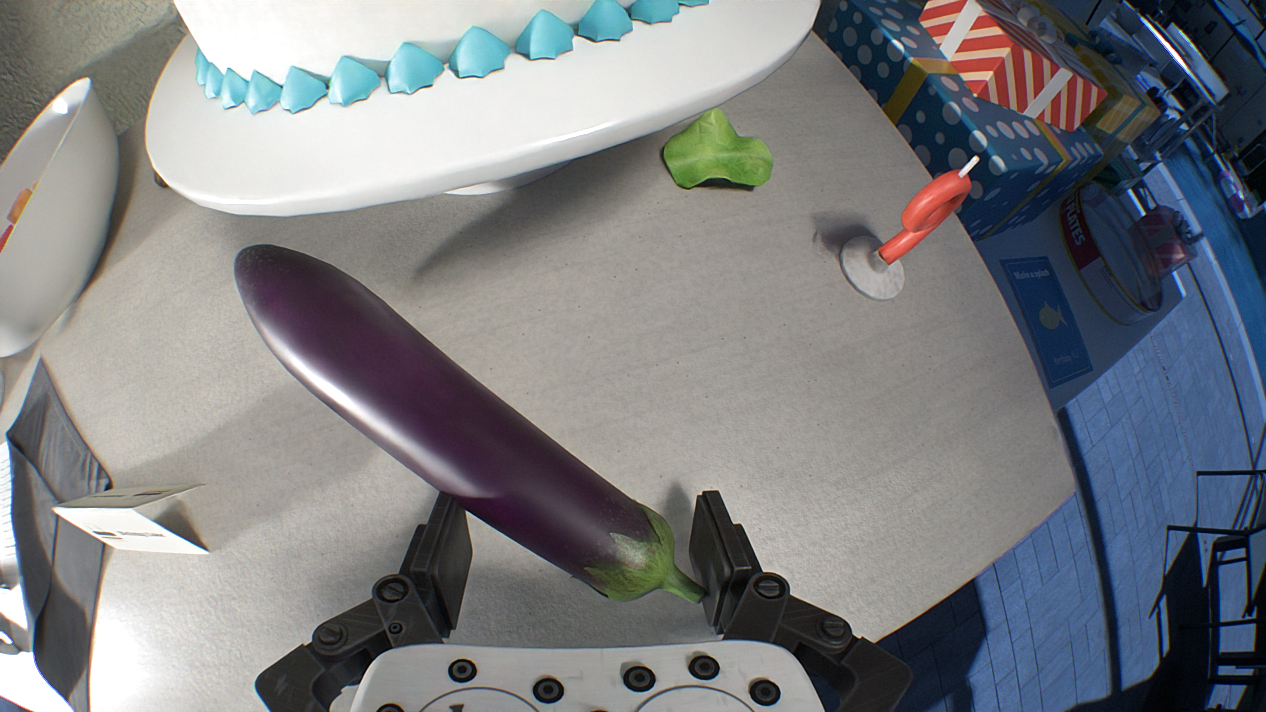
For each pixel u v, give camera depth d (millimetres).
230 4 64
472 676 76
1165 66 1107
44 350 163
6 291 95
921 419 193
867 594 165
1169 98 3152
